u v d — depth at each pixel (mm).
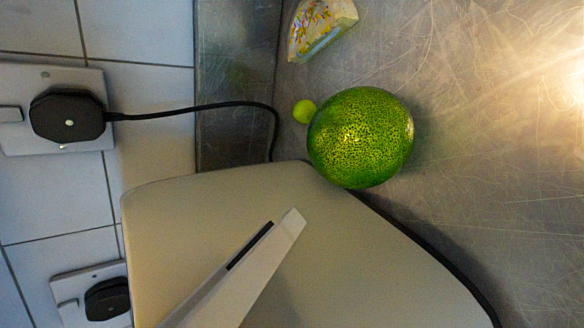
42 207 294
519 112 152
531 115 148
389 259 178
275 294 141
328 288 150
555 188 143
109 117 266
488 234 173
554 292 149
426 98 195
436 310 153
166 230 174
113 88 283
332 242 184
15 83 233
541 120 145
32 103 236
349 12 228
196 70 313
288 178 258
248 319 128
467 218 182
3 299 313
